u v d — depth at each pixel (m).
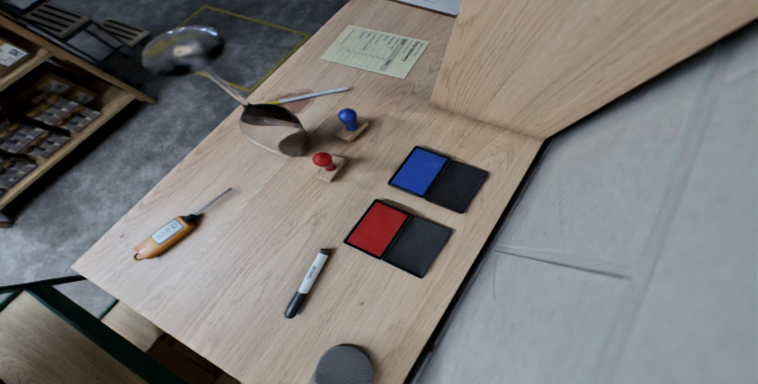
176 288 0.366
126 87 1.496
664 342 0.121
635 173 0.208
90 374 0.646
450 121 0.432
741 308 0.106
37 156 1.383
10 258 1.361
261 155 0.436
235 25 1.904
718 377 0.099
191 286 0.366
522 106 0.348
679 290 0.129
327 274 0.357
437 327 0.366
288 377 0.316
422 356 0.349
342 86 0.478
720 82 0.194
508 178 0.388
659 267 0.145
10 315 0.715
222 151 0.445
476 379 0.222
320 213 0.391
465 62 0.315
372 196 0.394
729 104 0.172
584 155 0.302
